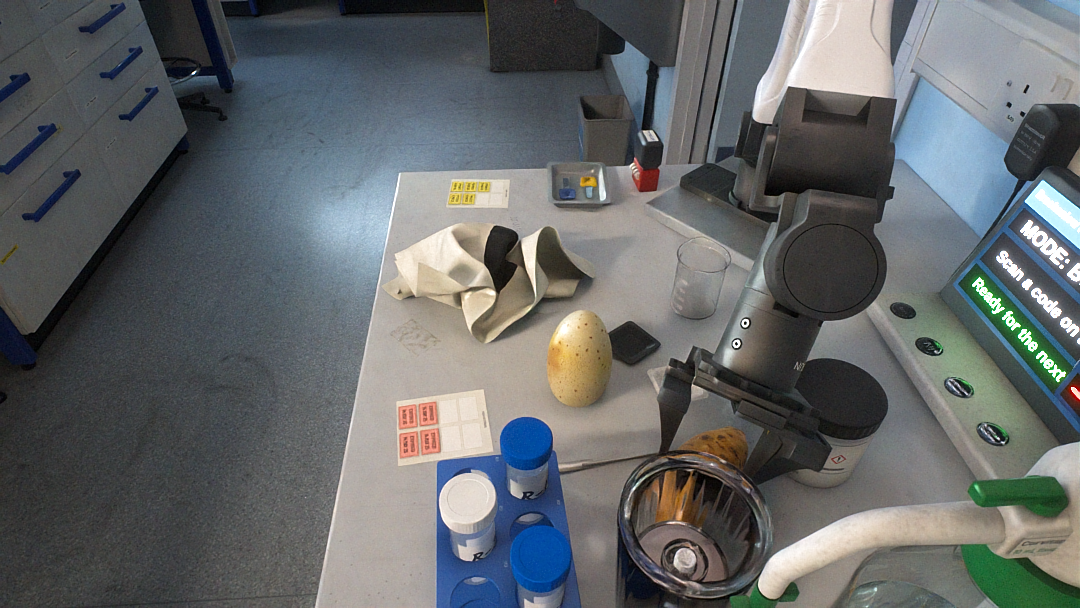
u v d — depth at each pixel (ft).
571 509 1.672
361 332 6.365
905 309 2.140
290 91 10.721
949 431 1.814
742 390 1.297
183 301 6.696
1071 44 1.976
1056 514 0.709
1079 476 0.719
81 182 6.522
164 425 5.482
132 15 7.552
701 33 6.476
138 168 7.571
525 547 1.185
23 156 5.554
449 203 2.765
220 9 10.193
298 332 6.358
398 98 10.532
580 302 2.290
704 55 6.630
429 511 1.664
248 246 7.431
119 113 7.226
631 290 2.342
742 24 6.315
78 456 5.235
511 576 1.311
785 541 1.608
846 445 1.587
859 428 1.542
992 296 1.992
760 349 1.354
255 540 4.700
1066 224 1.796
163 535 4.721
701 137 7.307
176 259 7.236
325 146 9.272
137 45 7.638
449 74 11.304
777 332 1.343
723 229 2.538
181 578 4.479
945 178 2.815
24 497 4.945
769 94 2.146
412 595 1.500
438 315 2.233
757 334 1.359
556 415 1.905
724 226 2.554
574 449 1.814
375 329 2.177
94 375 5.906
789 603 1.491
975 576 0.844
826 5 1.342
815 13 1.358
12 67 5.631
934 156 2.881
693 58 6.686
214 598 4.377
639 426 1.877
